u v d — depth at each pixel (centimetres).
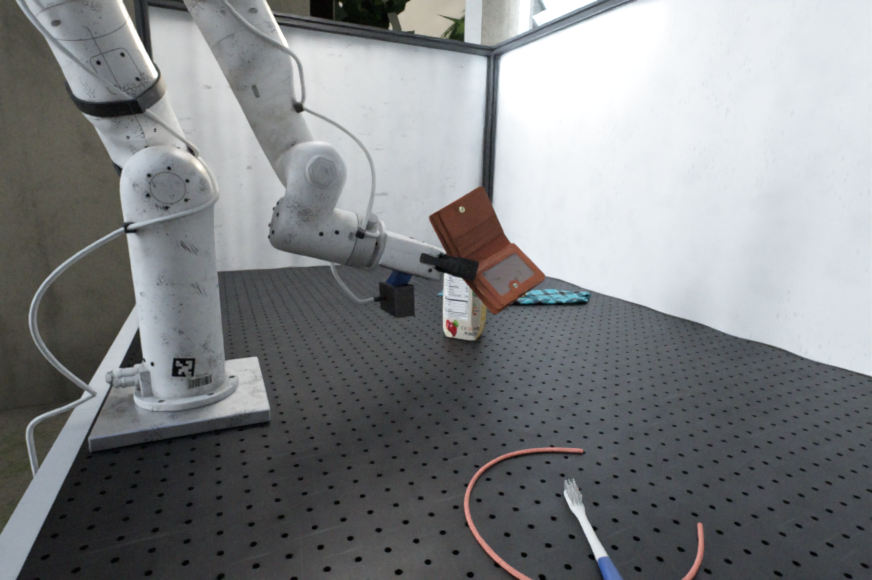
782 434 59.5
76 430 56.6
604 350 88.1
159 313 56.1
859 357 80.2
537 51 151.8
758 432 59.8
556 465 51.9
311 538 40.4
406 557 38.7
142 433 53.4
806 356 86.7
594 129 132.1
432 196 175.5
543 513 44.3
